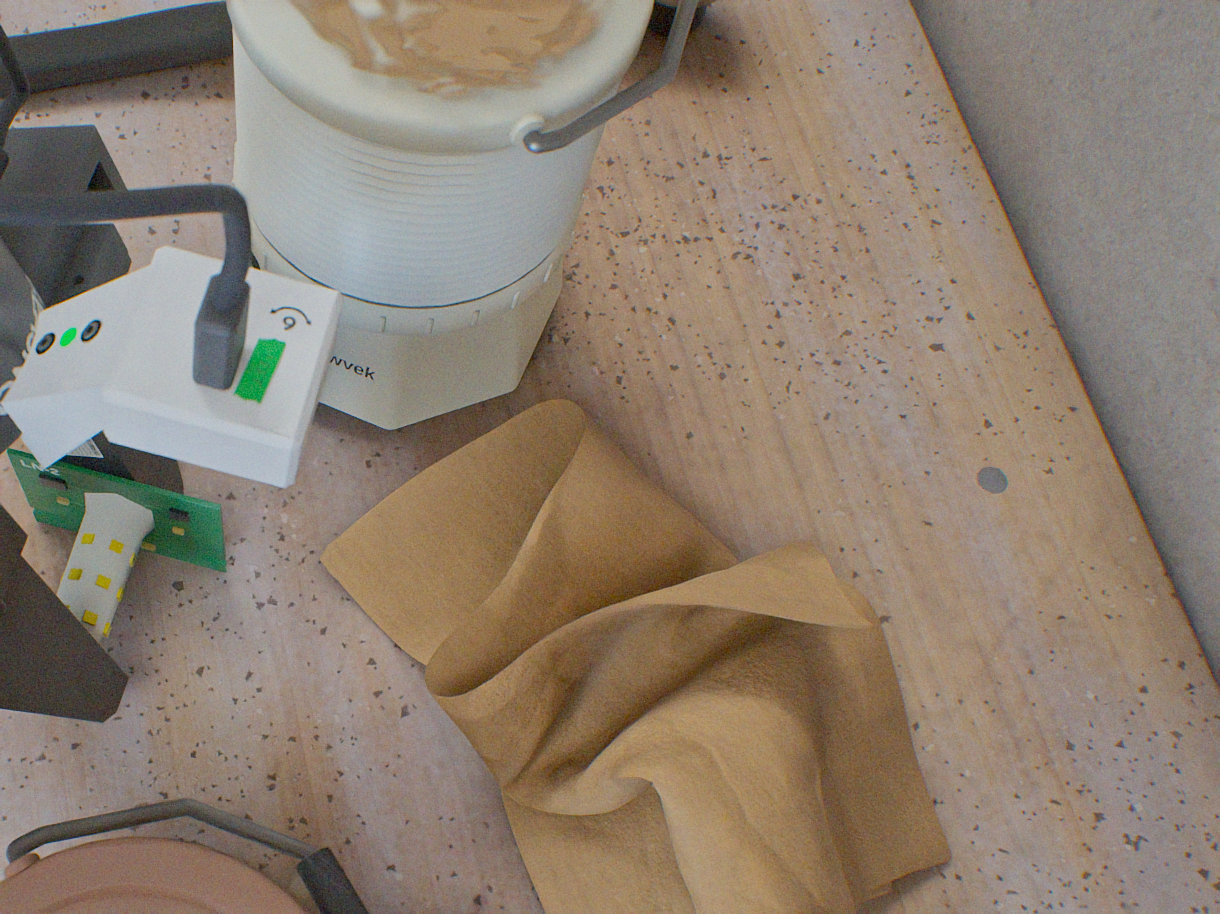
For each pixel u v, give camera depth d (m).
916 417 0.387
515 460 0.351
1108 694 0.357
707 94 0.428
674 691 0.324
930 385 0.391
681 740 0.298
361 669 0.356
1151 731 0.353
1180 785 0.348
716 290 0.401
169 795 0.342
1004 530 0.374
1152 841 0.343
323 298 0.239
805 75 0.432
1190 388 0.358
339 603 0.362
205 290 0.237
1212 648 0.365
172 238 0.404
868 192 0.415
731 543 0.371
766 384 0.390
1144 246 0.366
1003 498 0.378
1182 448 0.364
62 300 0.290
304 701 0.352
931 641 0.362
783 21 0.440
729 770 0.293
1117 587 0.368
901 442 0.384
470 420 0.384
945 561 0.370
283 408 0.228
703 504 0.375
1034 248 0.411
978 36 0.422
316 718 0.351
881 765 0.333
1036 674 0.359
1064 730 0.353
